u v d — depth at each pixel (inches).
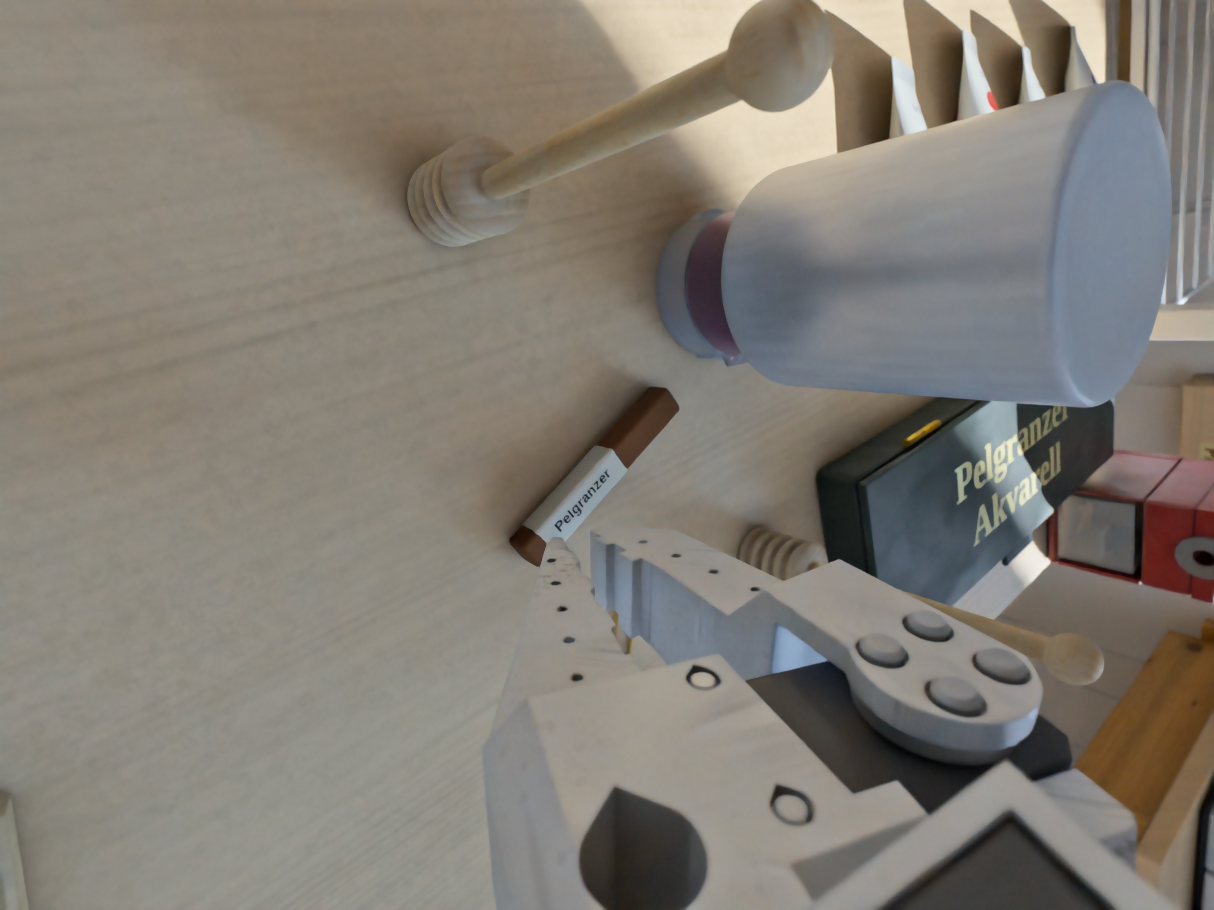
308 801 6.32
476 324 6.67
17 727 4.97
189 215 5.17
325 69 5.58
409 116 6.03
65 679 5.10
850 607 3.67
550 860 2.45
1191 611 41.36
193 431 5.37
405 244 6.16
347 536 6.20
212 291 5.32
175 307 5.19
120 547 5.19
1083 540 16.33
